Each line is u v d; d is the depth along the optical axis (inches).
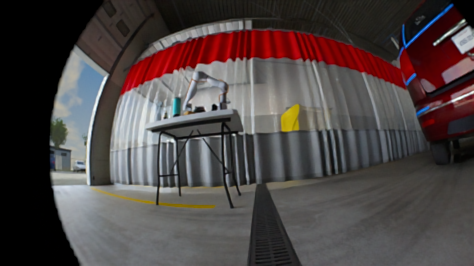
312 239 16.29
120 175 46.02
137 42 53.41
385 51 170.14
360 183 45.78
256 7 114.68
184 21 99.92
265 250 14.71
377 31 129.42
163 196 43.27
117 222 10.59
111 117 50.68
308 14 130.81
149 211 23.25
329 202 32.00
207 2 83.83
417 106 26.78
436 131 19.68
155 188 61.37
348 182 52.39
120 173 46.20
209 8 95.91
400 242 8.62
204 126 42.16
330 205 29.61
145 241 10.38
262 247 15.49
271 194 50.22
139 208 23.06
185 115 33.51
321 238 16.09
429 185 18.84
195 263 10.06
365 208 22.58
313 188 52.59
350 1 87.93
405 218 12.80
